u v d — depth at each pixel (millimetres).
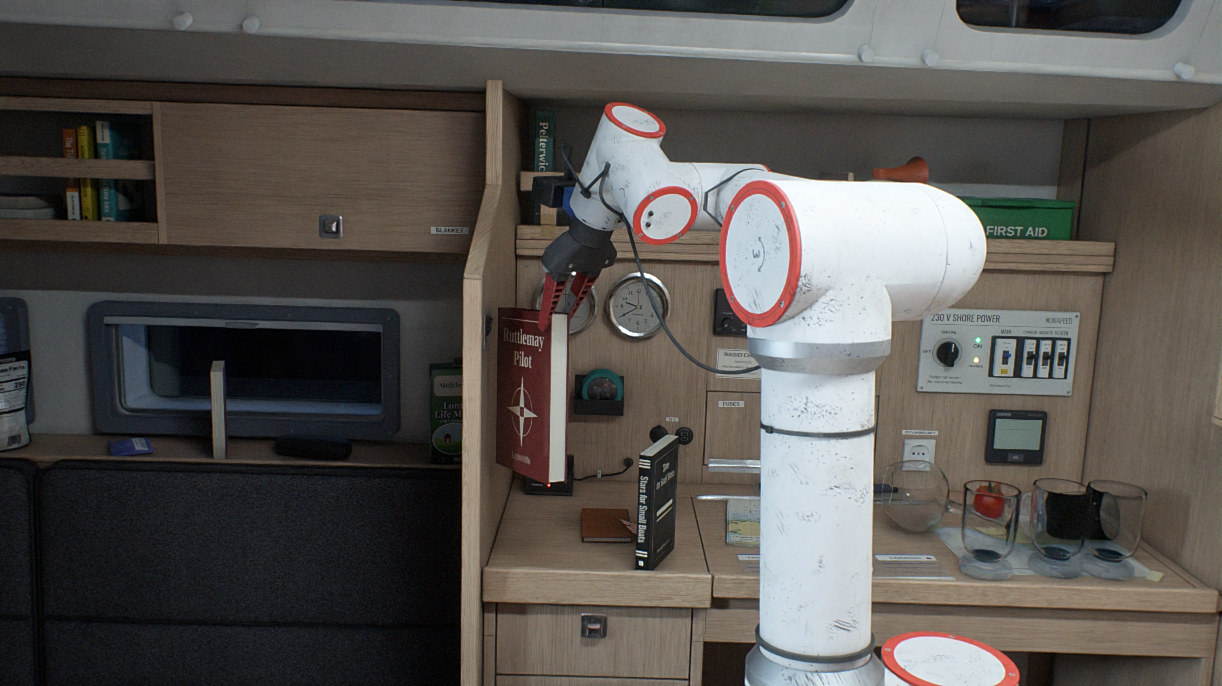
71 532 1869
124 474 1866
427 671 1900
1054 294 1940
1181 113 1695
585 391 1936
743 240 811
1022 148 2140
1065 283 1937
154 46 1492
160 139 1744
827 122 2130
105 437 2098
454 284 2068
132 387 2175
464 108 1747
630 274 1930
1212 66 1497
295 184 1757
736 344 1957
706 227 1203
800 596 802
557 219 2165
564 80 1575
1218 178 1587
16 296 2073
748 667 842
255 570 1875
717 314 1927
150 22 1422
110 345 2081
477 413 1425
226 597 1881
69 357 2094
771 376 808
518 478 2002
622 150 1191
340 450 1971
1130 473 1823
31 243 2036
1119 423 1866
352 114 1737
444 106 1746
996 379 1958
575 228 1300
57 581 1881
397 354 2072
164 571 1874
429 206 1763
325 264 2061
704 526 1769
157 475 1866
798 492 796
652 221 1150
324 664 1896
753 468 1998
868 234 768
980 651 923
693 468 1999
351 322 2053
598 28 1444
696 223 1186
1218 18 1459
